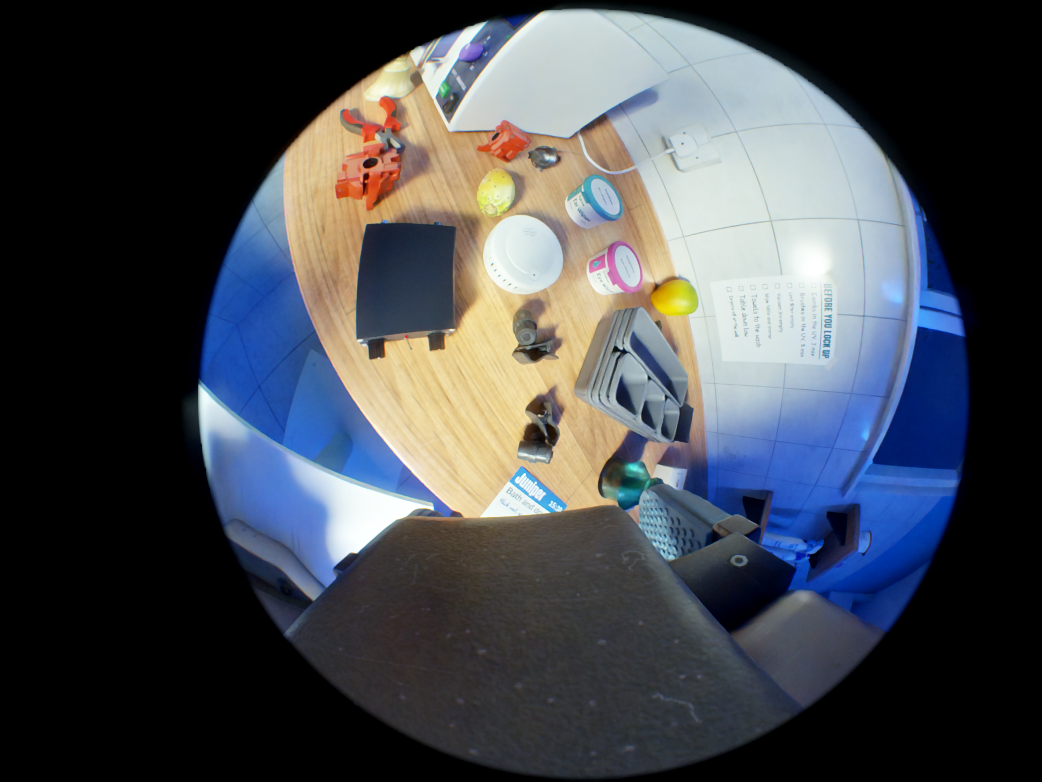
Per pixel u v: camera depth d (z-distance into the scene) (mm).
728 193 279
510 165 213
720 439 688
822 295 270
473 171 181
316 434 504
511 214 234
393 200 128
